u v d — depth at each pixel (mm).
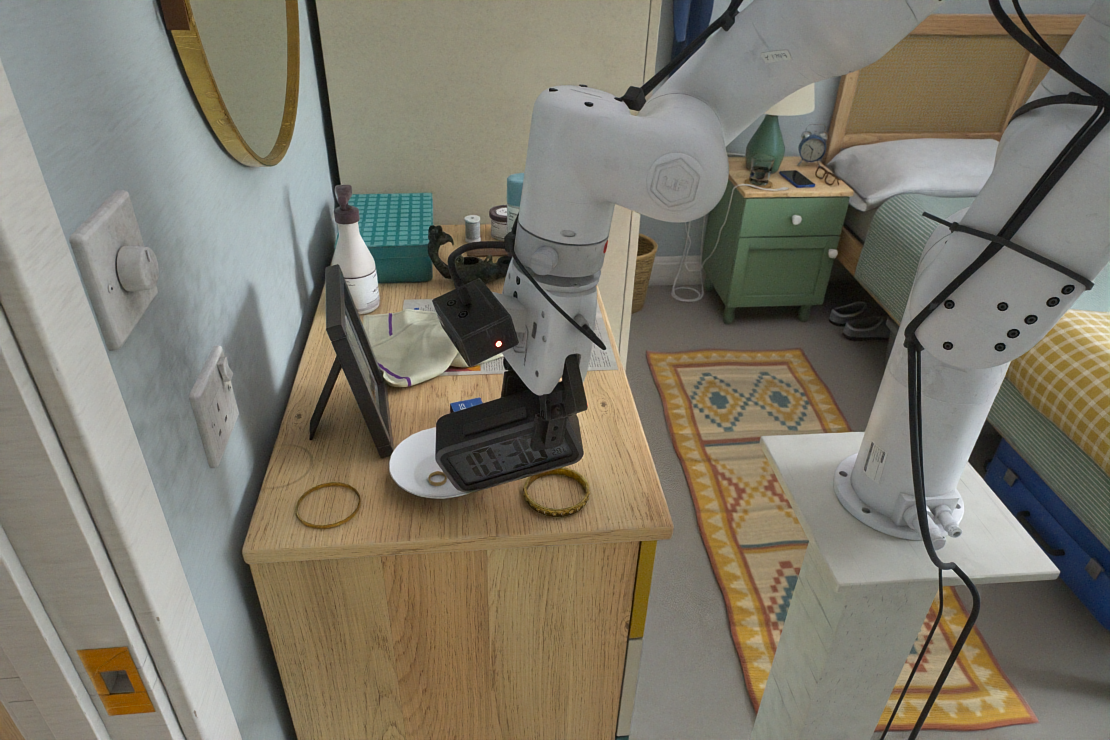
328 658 875
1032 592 1959
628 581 855
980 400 680
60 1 490
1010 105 2971
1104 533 1698
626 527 793
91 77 525
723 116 622
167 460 628
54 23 482
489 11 1269
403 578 815
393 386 973
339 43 1273
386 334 1089
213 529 730
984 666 1766
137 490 534
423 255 1195
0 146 393
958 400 679
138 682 579
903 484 741
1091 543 1896
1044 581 1991
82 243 491
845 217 2944
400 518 794
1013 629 1863
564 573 837
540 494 829
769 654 1773
